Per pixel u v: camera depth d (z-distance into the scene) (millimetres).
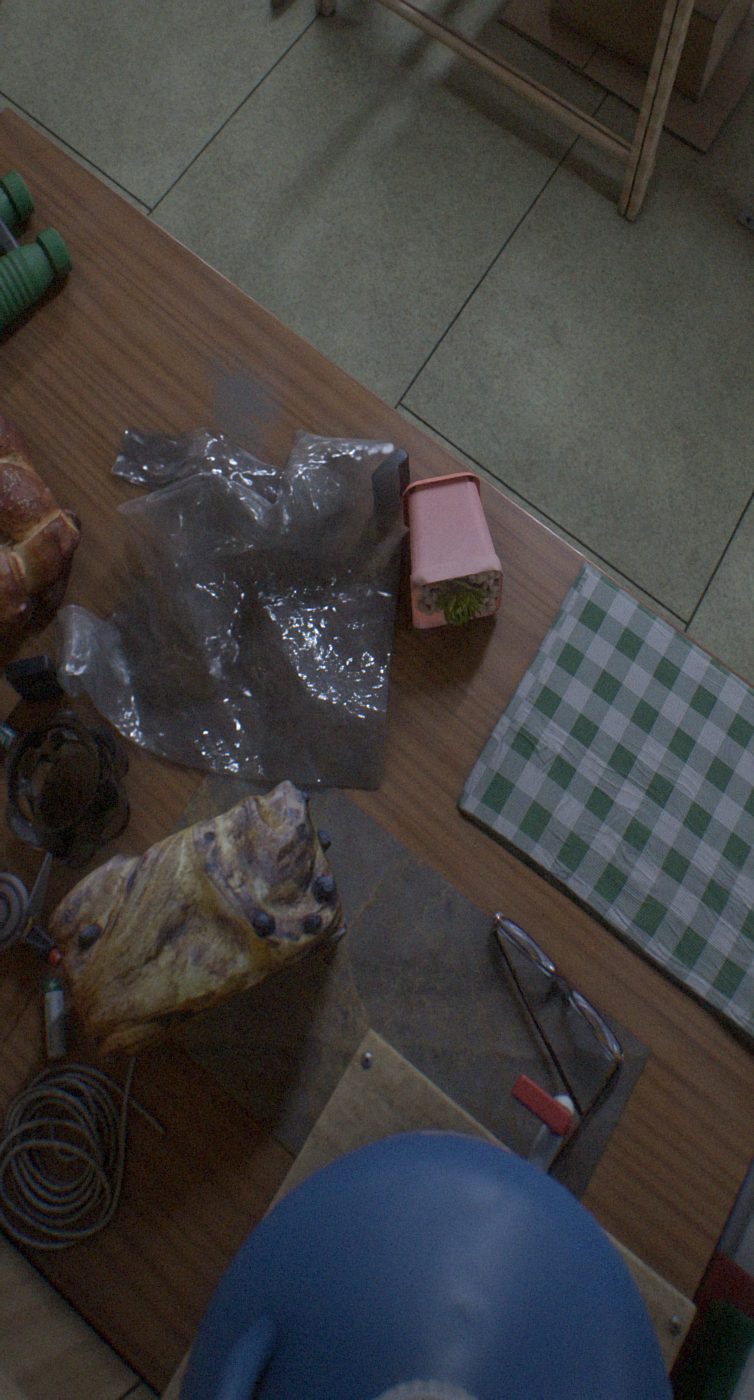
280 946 752
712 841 923
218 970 739
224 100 2227
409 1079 708
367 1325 435
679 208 2191
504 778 934
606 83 2294
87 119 2188
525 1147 825
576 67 2311
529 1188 486
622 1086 847
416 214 2144
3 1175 790
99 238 1127
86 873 883
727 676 982
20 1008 838
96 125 2183
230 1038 842
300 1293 450
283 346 1091
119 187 2127
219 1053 837
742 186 2224
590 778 939
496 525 1031
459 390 1999
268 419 1058
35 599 952
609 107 2282
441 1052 849
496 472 1940
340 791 925
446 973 873
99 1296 764
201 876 754
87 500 1013
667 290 2112
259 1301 453
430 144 2213
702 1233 808
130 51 2265
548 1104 657
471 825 922
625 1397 445
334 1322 438
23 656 951
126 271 1113
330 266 2084
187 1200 794
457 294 2078
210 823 786
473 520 954
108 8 2309
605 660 981
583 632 990
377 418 1066
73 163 1162
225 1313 455
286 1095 828
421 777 935
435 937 883
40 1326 695
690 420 2005
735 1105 847
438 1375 420
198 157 2166
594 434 1981
